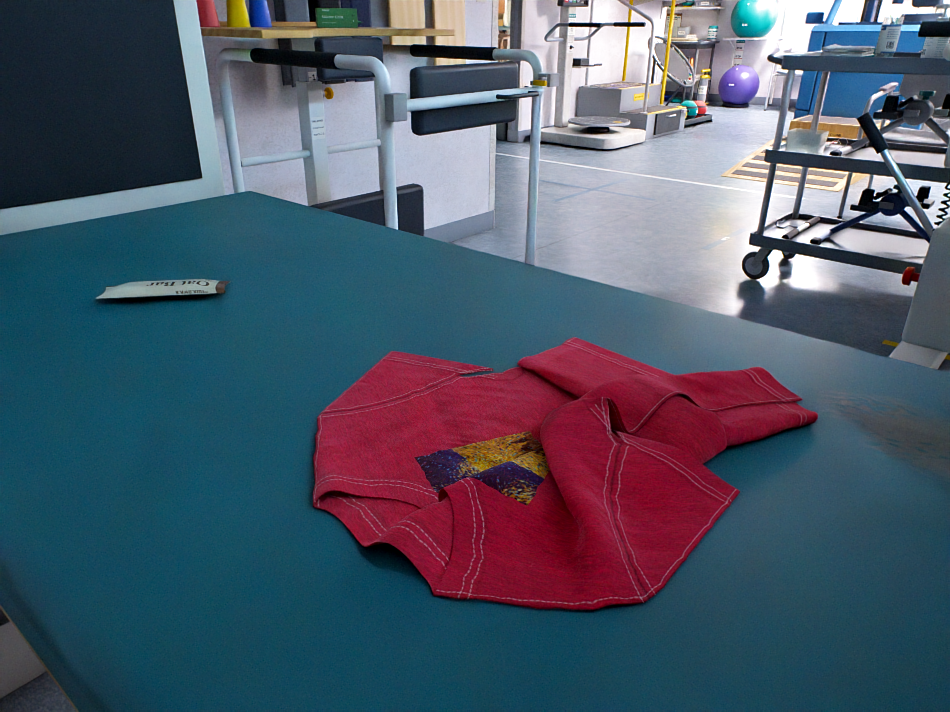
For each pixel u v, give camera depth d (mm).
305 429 504
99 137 1013
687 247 3529
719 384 551
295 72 2529
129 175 1058
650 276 3127
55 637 347
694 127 7456
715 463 469
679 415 480
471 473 453
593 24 5779
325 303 728
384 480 445
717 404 527
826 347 636
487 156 3635
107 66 995
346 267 834
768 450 483
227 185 2586
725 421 500
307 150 2334
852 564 383
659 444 462
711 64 9566
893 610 354
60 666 345
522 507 408
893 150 2926
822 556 389
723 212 4173
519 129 6488
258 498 432
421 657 325
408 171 3246
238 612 350
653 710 302
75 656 334
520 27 6122
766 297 2895
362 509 421
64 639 341
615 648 331
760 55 9217
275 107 2643
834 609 354
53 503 427
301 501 429
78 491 438
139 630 340
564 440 451
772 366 601
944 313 1263
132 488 441
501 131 6622
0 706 1170
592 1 6628
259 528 407
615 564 365
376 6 2857
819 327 2615
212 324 676
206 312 704
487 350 627
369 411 523
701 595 361
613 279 3088
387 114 1634
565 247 3521
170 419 516
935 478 456
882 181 4968
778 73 8591
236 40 2459
